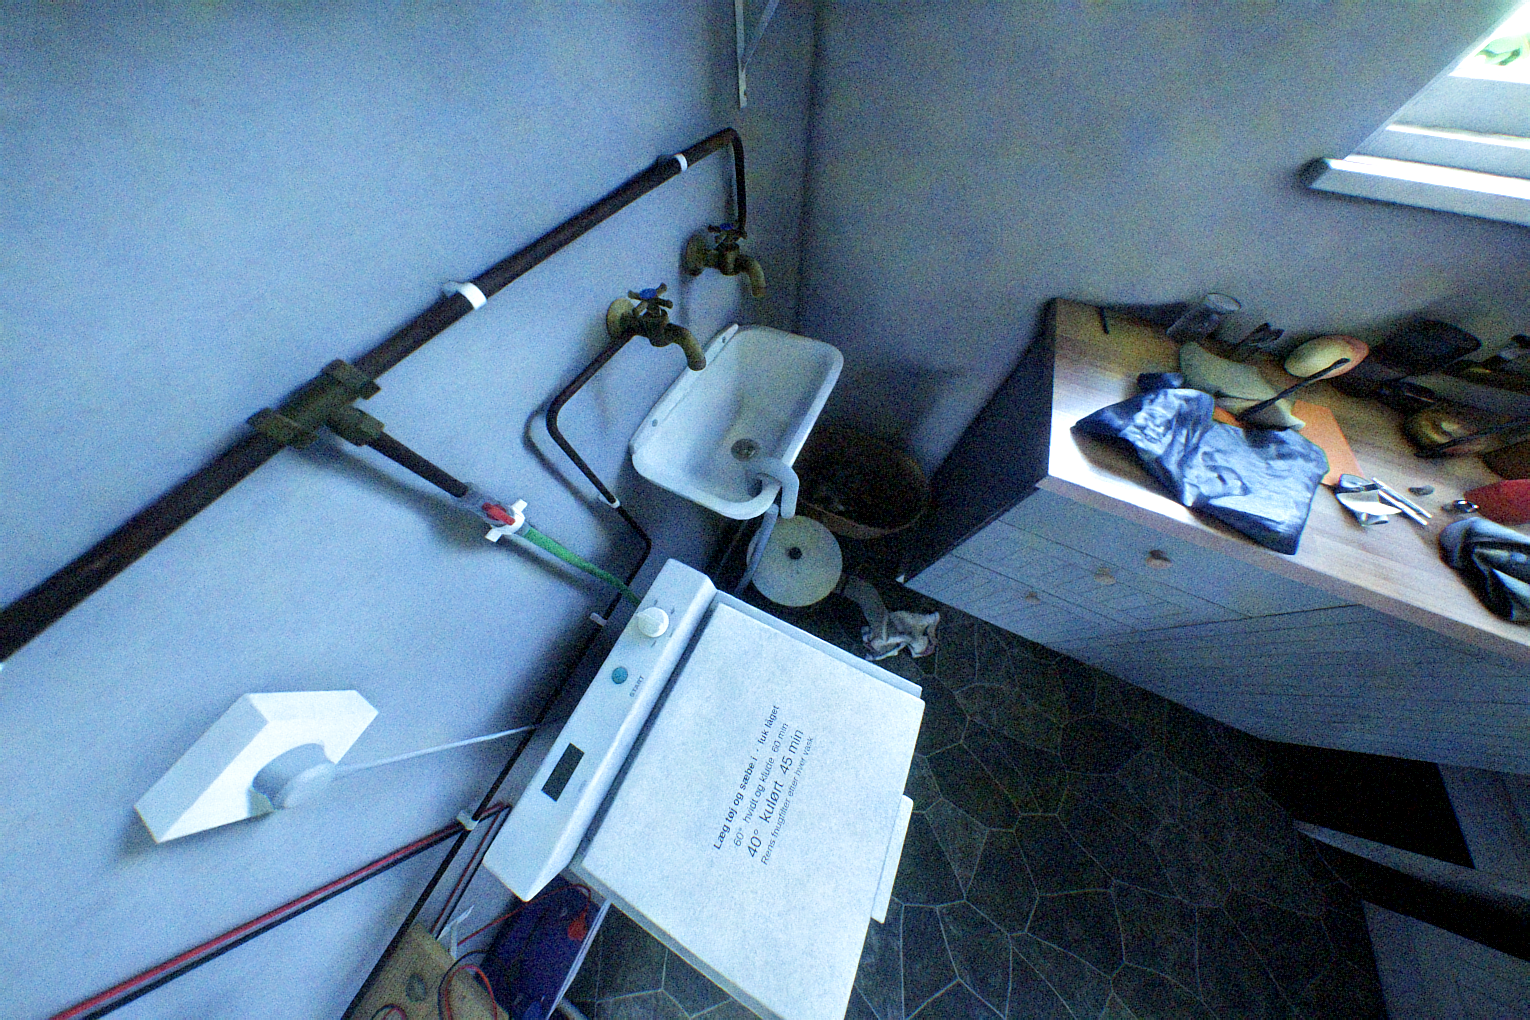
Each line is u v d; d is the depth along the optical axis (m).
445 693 0.408
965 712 1.082
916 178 0.673
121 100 0.130
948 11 0.489
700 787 0.445
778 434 0.794
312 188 0.184
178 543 0.188
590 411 0.462
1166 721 1.041
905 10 0.505
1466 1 0.324
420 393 0.275
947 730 1.060
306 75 0.167
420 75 0.203
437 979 0.464
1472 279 0.455
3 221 0.119
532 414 0.382
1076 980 0.780
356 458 0.252
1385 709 0.593
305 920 0.338
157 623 0.190
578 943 0.730
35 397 0.137
